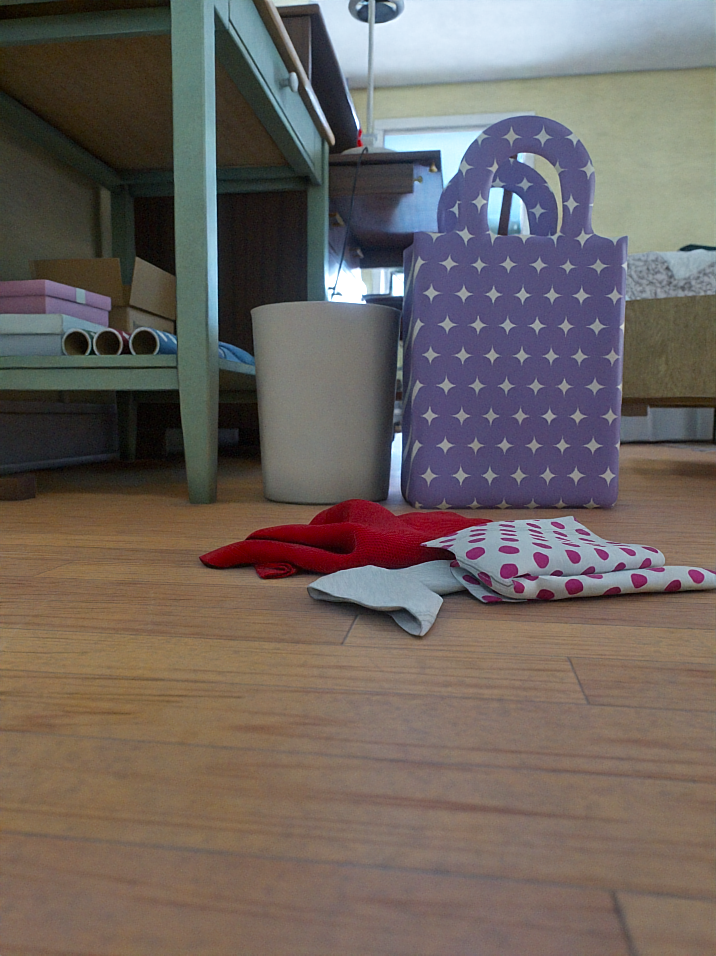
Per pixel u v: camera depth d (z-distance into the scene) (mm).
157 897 168
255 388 1603
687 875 177
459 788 218
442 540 494
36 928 157
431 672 316
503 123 837
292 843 189
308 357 880
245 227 1766
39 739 249
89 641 357
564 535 531
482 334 858
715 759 237
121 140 1421
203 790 216
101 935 155
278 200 1748
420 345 854
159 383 921
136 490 1080
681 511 866
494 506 879
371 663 328
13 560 556
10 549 601
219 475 1352
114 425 1813
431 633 373
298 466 904
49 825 197
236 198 1762
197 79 866
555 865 180
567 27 4297
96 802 209
